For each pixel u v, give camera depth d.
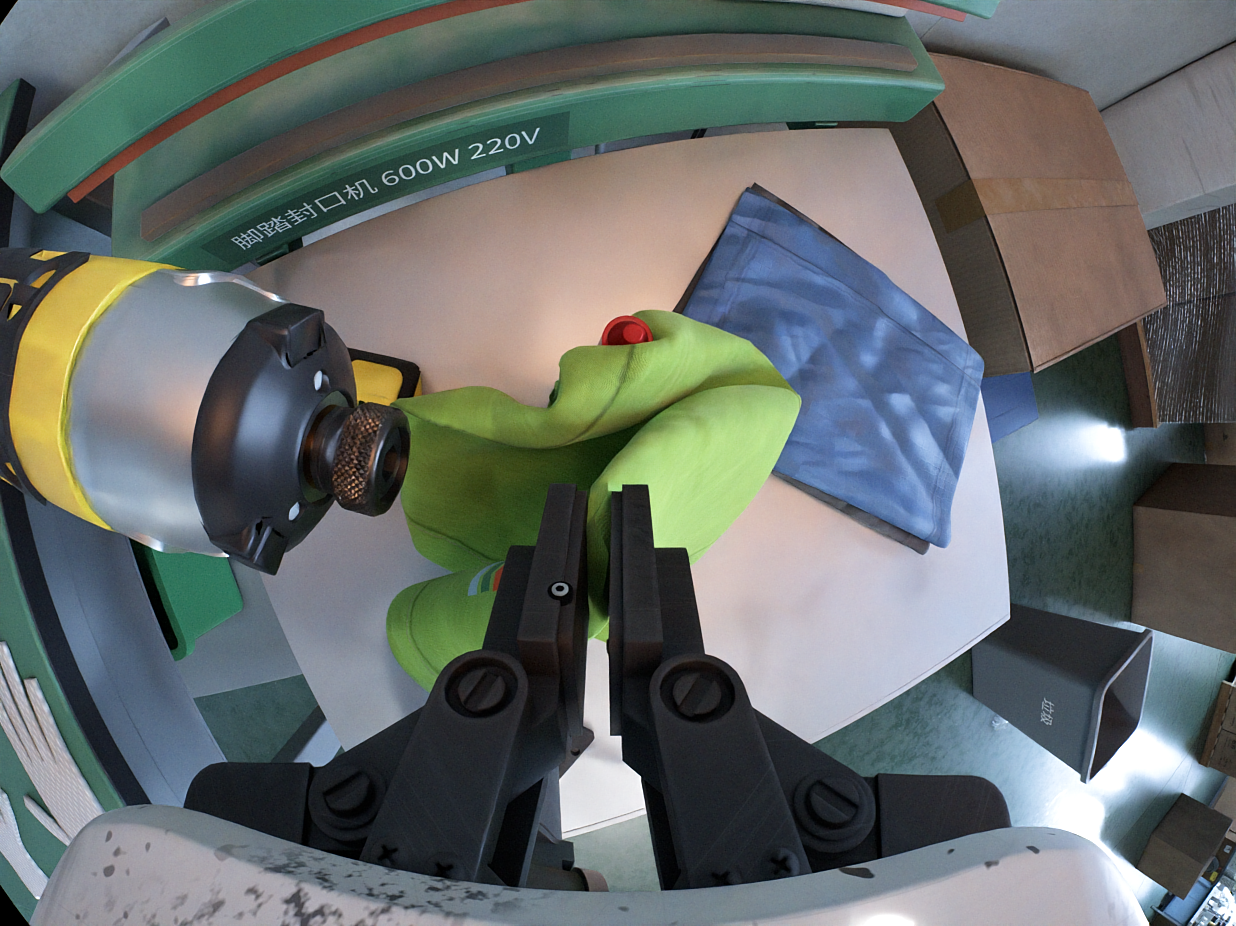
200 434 0.052
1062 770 1.359
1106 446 1.290
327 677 0.221
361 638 0.225
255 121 0.156
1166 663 1.534
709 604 0.255
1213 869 1.681
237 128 0.154
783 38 0.190
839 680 0.272
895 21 0.212
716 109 0.222
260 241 0.190
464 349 0.230
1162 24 0.307
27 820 0.112
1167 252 0.973
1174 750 1.732
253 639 0.685
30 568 0.139
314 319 0.067
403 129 0.170
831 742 1.105
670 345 0.141
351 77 0.164
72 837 0.121
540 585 0.066
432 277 0.226
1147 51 0.398
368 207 0.211
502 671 0.057
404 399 0.173
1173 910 2.428
